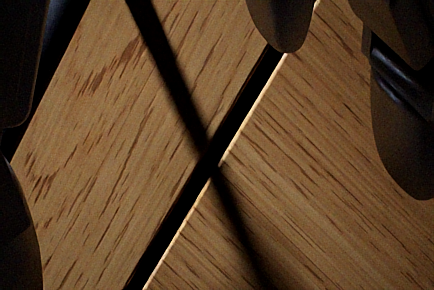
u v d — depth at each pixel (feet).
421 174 0.591
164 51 0.975
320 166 0.980
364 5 0.492
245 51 0.957
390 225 0.985
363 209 0.985
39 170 1.050
